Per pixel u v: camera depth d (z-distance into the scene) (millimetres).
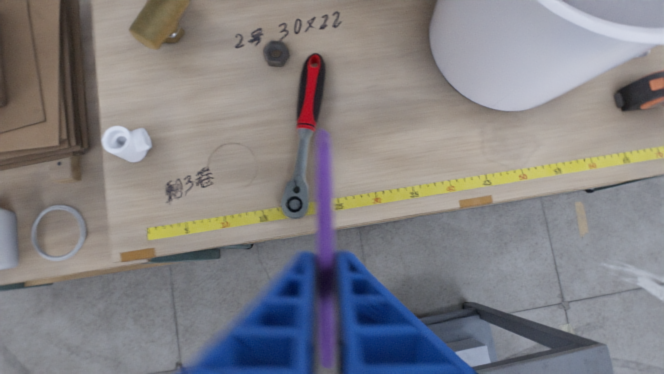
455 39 496
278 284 103
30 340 1291
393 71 590
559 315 1326
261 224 557
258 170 567
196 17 598
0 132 687
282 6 602
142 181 563
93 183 803
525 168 573
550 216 1372
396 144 575
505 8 379
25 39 711
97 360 1286
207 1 602
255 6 602
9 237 758
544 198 1380
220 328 1306
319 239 116
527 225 1366
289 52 592
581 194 1384
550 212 1374
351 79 588
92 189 801
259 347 83
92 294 1315
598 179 572
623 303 1334
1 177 802
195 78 585
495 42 431
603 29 320
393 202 564
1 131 687
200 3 601
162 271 1329
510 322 973
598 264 1351
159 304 1314
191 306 1314
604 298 1336
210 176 565
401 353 84
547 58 407
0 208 749
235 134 574
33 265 778
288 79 586
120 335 1298
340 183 566
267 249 1343
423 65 592
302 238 1350
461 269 1343
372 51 594
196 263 1334
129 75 584
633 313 1330
